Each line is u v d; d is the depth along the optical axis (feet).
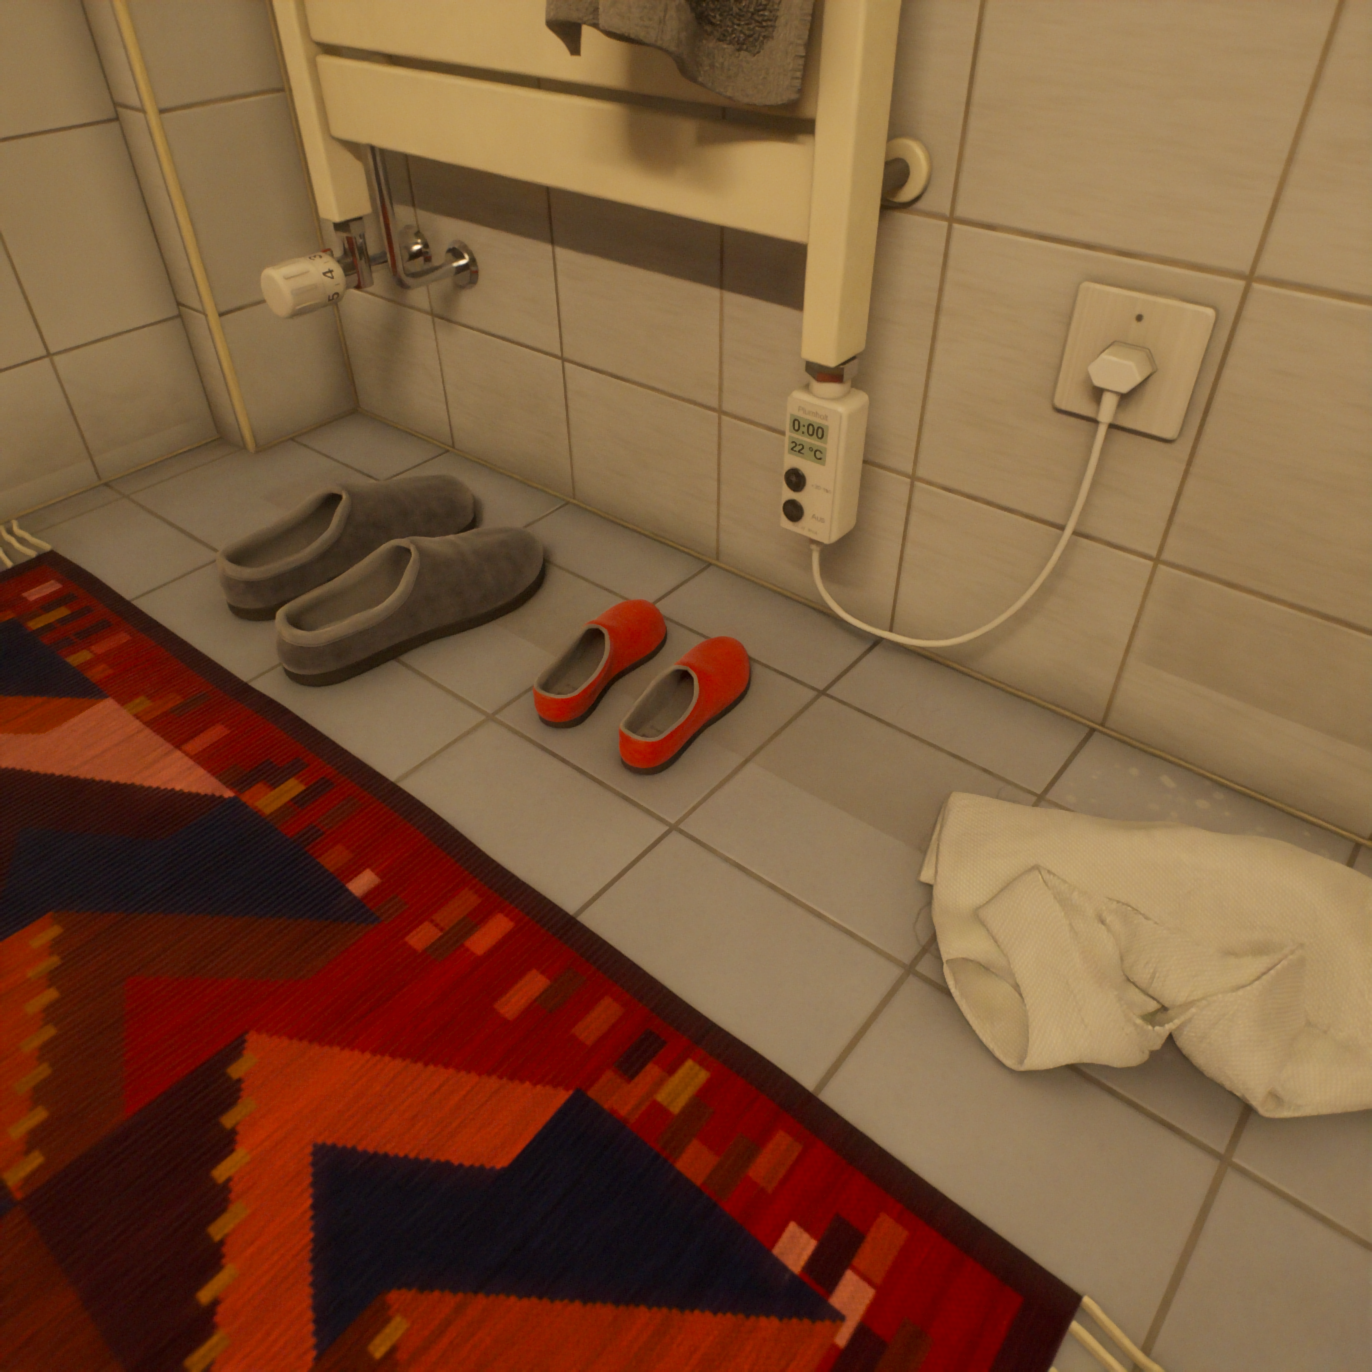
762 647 3.100
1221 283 2.089
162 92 3.336
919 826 2.541
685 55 1.984
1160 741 2.711
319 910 2.339
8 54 3.173
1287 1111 1.947
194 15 3.320
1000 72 2.153
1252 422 2.182
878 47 2.033
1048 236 2.256
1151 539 2.451
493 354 3.650
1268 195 1.964
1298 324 2.039
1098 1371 1.642
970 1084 2.019
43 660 3.054
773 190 2.301
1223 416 2.212
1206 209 2.041
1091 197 2.162
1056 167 2.176
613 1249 1.776
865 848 2.487
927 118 2.294
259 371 3.978
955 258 2.413
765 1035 2.104
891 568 2.993
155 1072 2.036
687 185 2.439
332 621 3.115
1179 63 1.949
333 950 2.255
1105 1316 1.685
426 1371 1.638
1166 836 2.267
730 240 2.783
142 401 3.907
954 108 2.247
